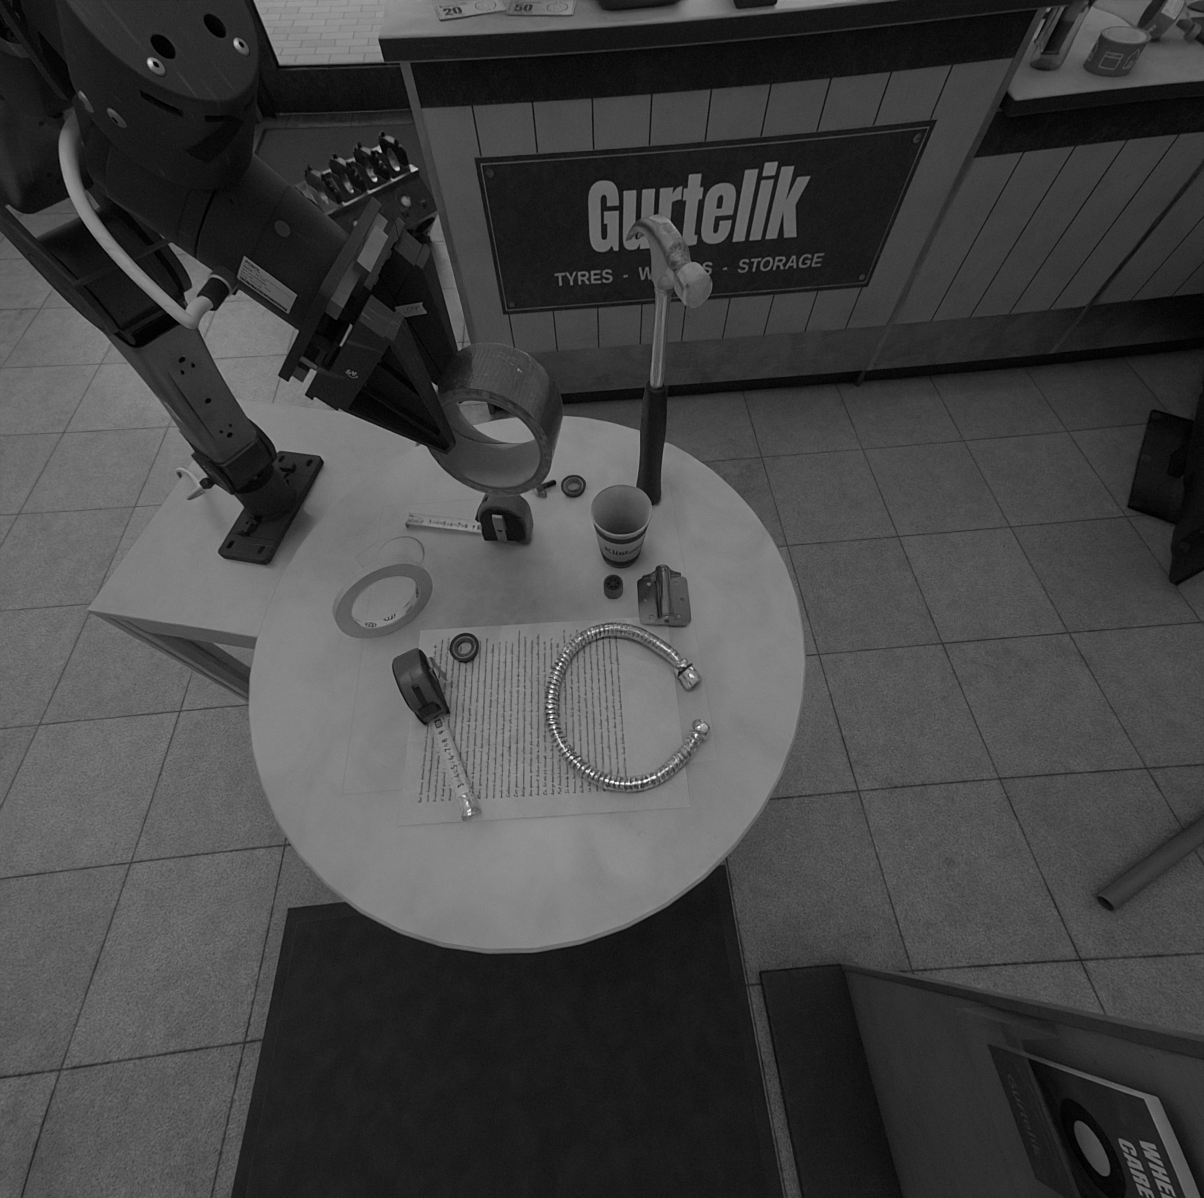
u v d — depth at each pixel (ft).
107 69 0.671
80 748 4.419
